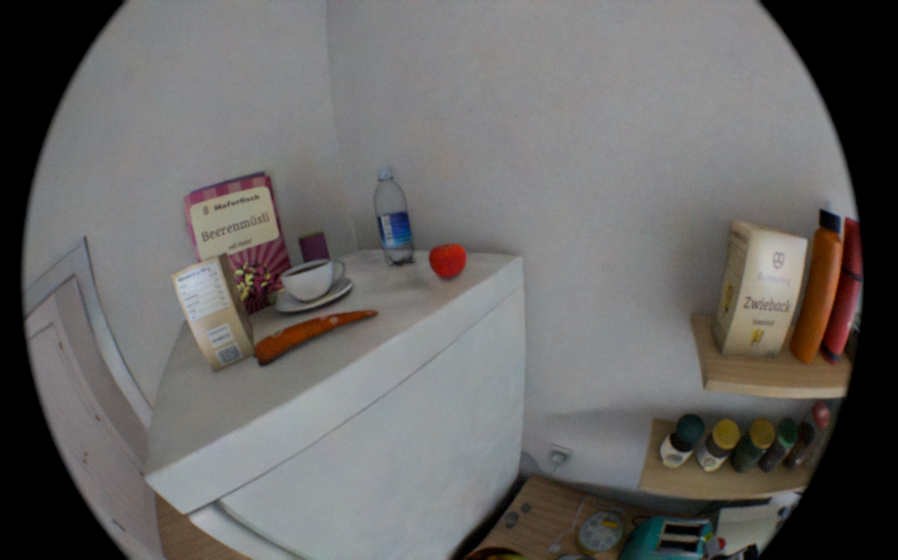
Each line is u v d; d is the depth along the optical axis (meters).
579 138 0.379
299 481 0.182
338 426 0.223
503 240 0.571
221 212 0.346
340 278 0.491
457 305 0.349
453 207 0.632
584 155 0.386
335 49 0.701
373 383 0.253
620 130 0.323
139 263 0.388
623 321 0.435
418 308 0.336
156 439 0.101
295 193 0.793
